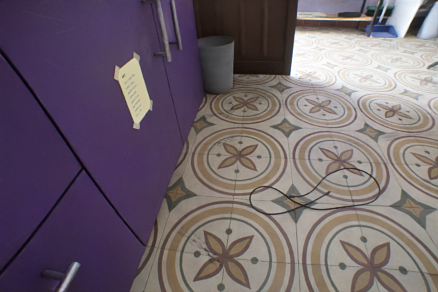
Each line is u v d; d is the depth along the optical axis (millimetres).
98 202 353
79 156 307
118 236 412
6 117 202
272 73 1349
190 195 733
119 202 417
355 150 828
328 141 878
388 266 506
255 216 657
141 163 501
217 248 592
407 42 1832
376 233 573
